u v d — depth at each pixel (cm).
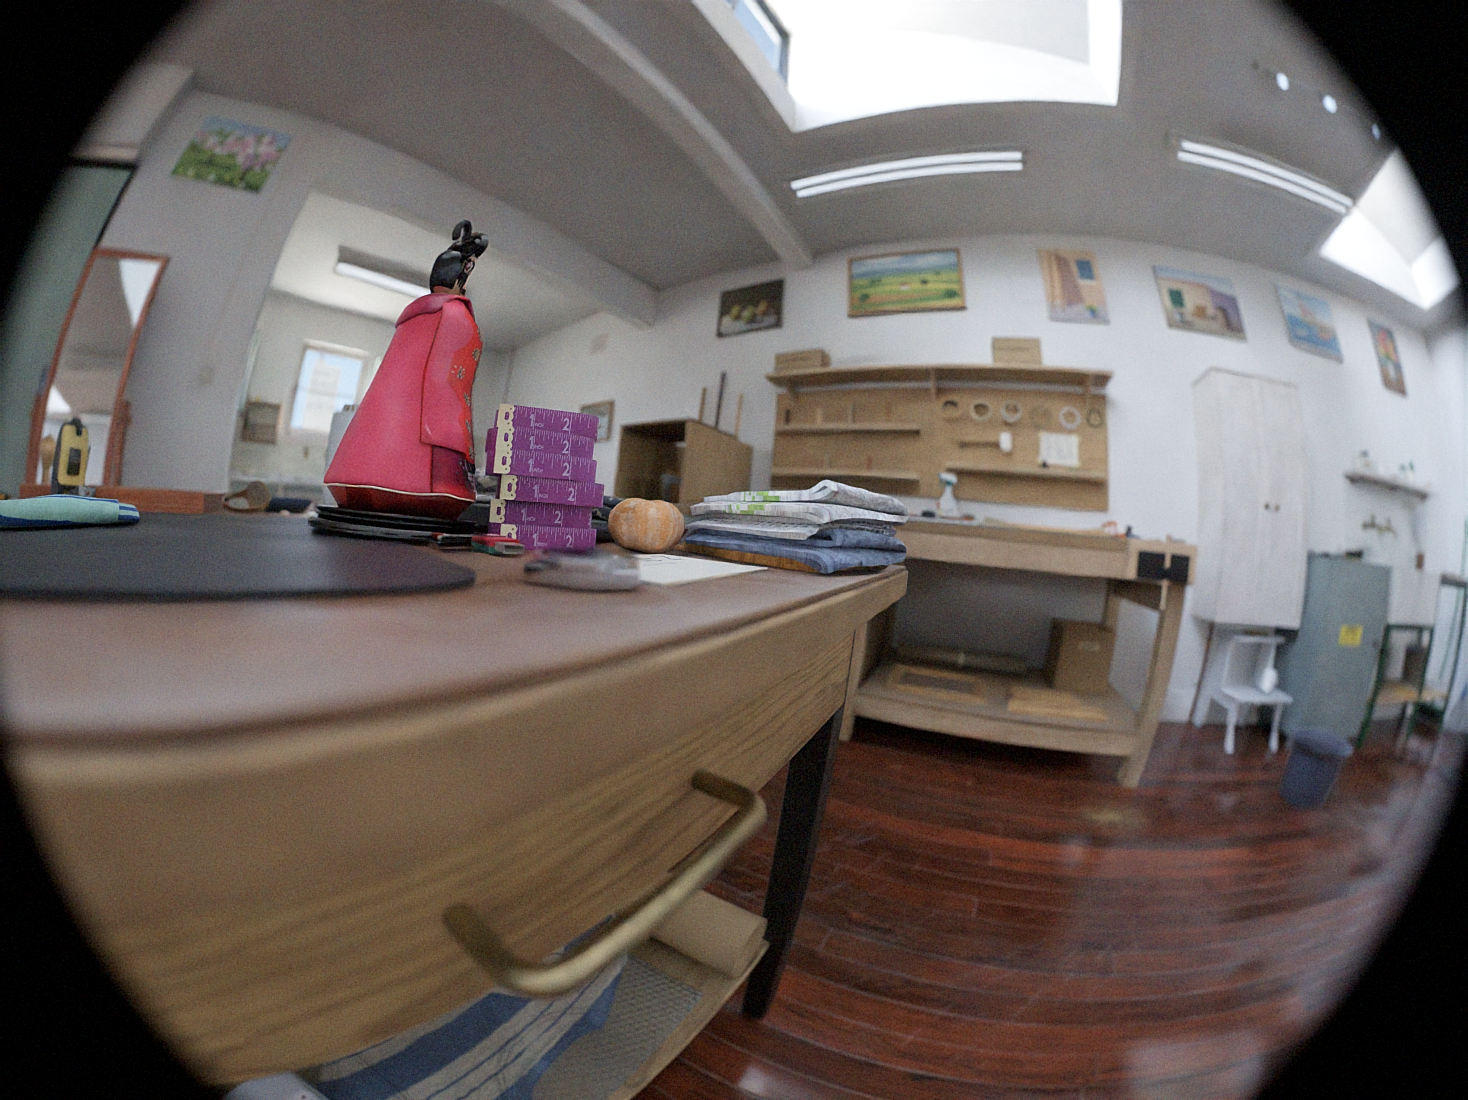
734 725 18.5
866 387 226.7
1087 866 63.3
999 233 180.1
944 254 196.5
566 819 10.2
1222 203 71.9
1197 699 119.4
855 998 43.1
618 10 71.9
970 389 195.1
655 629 10.3
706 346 284.6
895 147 138.9
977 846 82.5
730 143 151.6
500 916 7.8
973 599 195.6
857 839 91.3
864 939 57.5
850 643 34.9
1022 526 125.8
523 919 8.4
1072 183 120.5
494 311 332.8
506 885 8.1
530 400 399.9
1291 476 81.7
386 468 19.4
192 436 74.4
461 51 72.9
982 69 91.1
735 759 18.9
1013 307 181.2
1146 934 34.7
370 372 315.0
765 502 31.5
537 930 8.8
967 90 97.2
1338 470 68.6
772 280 255.9
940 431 204.1
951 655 174.4
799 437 245.8
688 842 15.9
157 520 10.0
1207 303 114.4
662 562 25.4
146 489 14.3
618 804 12.1
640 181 180.8
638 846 13.0
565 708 7.0
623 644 8.8
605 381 338.0
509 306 326.0
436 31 57.5
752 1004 40.5
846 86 124.9
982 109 99.8
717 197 195.0
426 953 5.5
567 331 373.5
